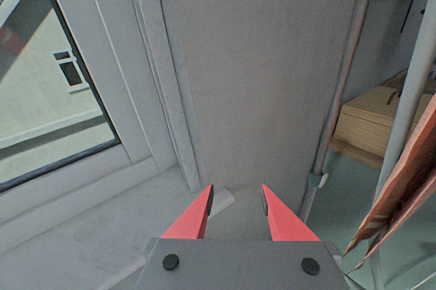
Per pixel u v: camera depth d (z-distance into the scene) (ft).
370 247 1.236
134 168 1.555
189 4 0.764
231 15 0.902
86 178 1.400
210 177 1.333
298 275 0.190
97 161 1.400
